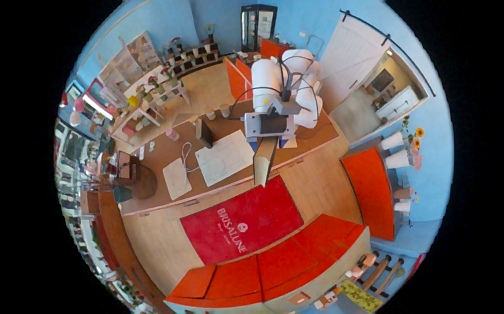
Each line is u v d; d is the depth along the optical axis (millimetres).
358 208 1360
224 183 639
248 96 1223
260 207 1389
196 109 1921
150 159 652
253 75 206
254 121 224
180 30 1231
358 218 1283
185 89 1750
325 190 1497
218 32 1905
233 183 643
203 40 1842
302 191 1488
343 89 1317
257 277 637
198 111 1903
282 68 197
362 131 2042
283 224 1309
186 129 756
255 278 627
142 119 1536
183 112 1893
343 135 1908
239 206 1381
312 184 1529
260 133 227
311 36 1124
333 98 1641
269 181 1520
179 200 576
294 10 793
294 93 773
